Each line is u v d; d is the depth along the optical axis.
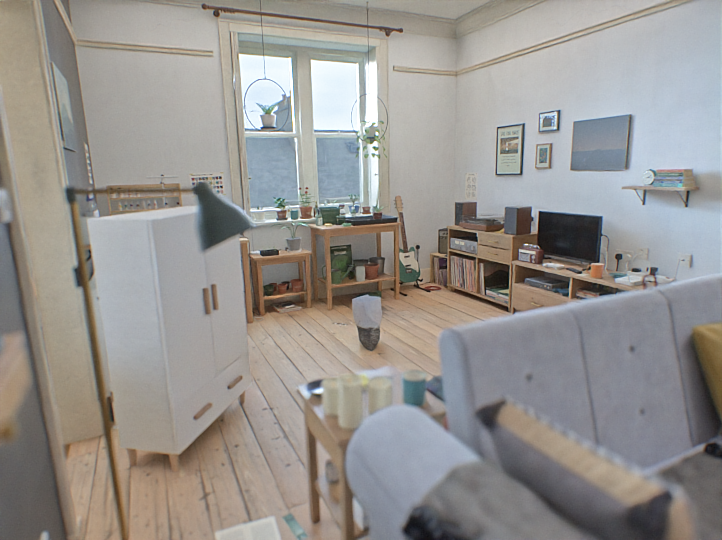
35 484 1.219
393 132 4.970
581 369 1.363
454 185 5.433
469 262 4.716
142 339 1.962
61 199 2.152
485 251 4.430
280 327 4.022
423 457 1.039
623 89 3.454
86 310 1.280
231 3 4.036
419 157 5.163
